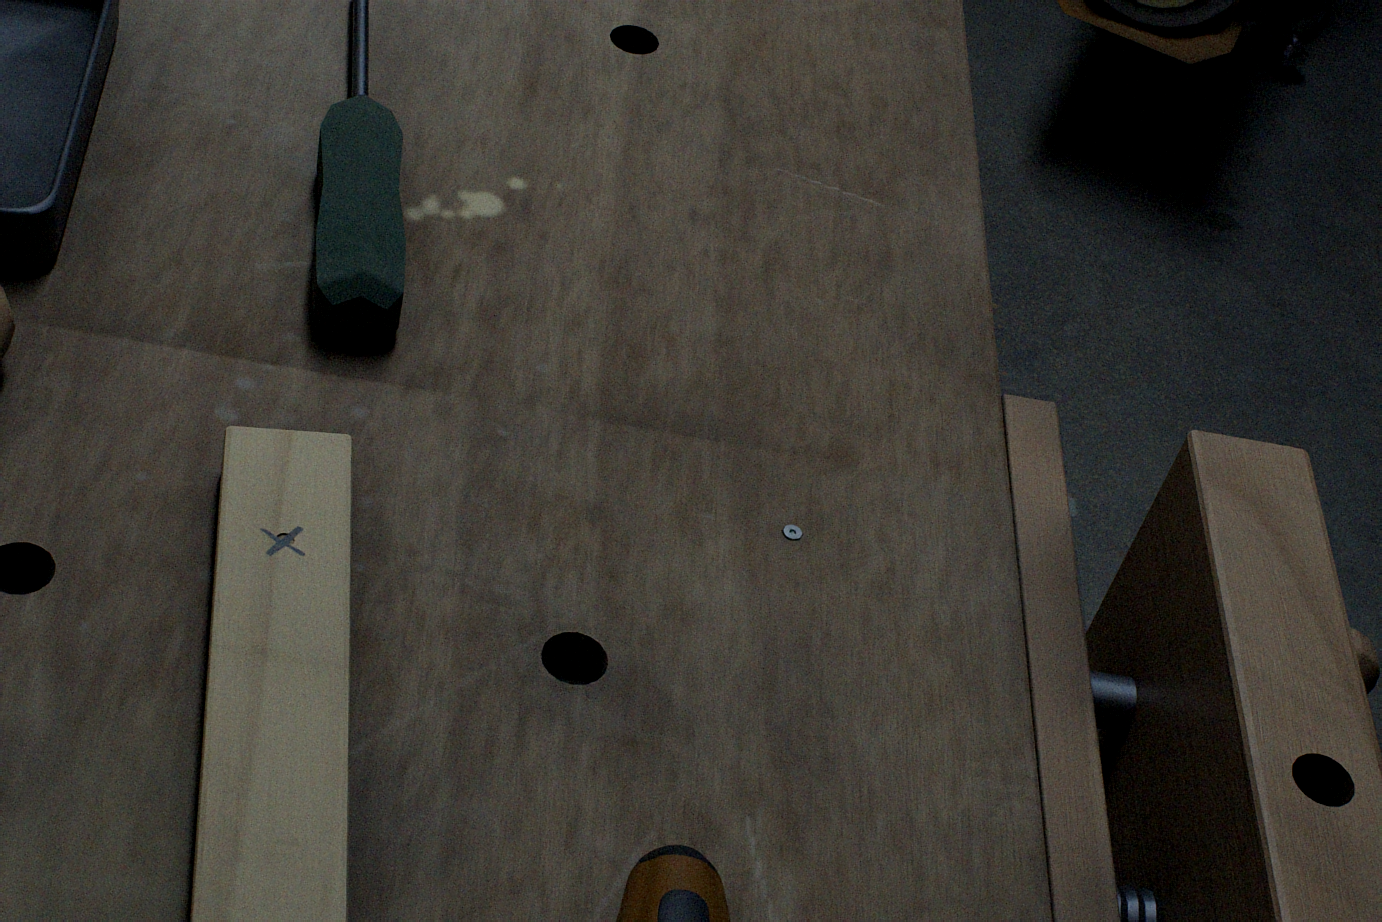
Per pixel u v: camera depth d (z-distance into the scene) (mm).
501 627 631
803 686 639
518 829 583
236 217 735
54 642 596
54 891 542
